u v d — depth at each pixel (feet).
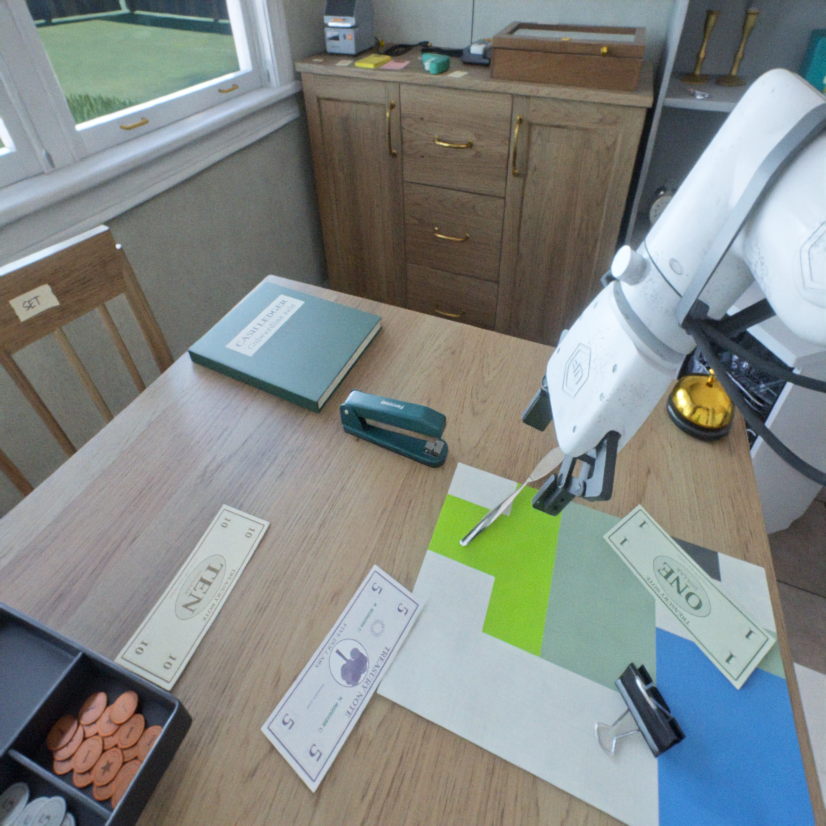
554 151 4.666
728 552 1.558
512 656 1.335
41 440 3.567
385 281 6.299
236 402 2.059
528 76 4.494
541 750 1.181
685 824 1.085
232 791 1.132
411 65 5.061
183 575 1.509
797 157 0.814
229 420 1.984
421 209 5.549
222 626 1.400
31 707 1.140
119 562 1.542
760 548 1.568
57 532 1.620
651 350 1.105
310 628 1.396
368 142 5.375
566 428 1.287
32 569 1.528
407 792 1.129
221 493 1.729
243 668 1.320
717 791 1.126
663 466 1.808
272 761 1.172
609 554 1.550
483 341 2.352
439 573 1.509
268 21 4.973
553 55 4.331
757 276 0.885
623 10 5.039
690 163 5.414
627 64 4.155
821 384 0.898
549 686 1.281
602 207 4.782
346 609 1.432
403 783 1.141
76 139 3.600
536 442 1.895
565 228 5.015
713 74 4.930
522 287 5.573
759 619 1.403
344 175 5.713
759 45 4.707
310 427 1.955
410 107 4.986
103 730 1.095
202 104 4.614
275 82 5.274
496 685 1.284
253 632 1.388
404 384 2.135
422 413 1.749
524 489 1.731
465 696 1.266
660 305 1.053
